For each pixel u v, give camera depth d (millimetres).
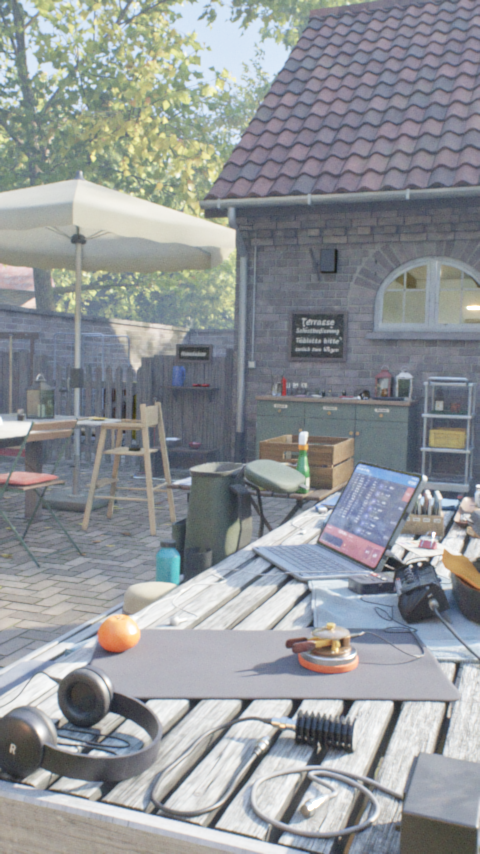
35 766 826
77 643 2058
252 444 8378
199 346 8521
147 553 5062
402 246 7740
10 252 7374
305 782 881
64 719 988
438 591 1341
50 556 4924
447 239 7562
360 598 1489
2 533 5534
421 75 8860
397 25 10192
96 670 960
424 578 1437
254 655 1195
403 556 1923
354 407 7405
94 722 946
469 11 10076
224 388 8474
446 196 7108
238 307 8339
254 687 1078
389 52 9657
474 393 7462
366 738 947
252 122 9006
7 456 9894
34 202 5544
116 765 828
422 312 13717
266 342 8257
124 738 931
